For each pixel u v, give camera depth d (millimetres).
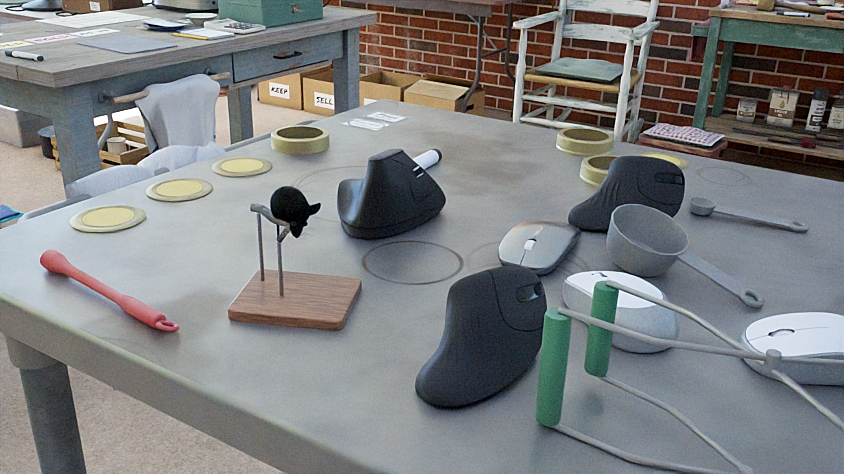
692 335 584
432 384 491
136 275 650
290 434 472
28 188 3312
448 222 773
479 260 694
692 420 489
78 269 632
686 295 643
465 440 465
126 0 2859
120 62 1929
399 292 635
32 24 2370
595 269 684
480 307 514
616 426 481
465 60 4738
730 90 3981
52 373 727
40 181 3394
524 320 529
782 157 3955
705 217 803
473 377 499
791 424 488
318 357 544
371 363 538
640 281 603
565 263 693
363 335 572
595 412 494
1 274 646
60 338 583
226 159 926
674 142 3410
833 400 513
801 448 467
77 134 1918
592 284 598
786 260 711
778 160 3948
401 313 603
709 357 557
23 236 716
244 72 2379
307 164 924
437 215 789
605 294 486
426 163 908
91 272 653
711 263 701
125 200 804
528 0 4326
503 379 507
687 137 3381
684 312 456
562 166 942
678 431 478
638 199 759
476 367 503
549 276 669
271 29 2401
